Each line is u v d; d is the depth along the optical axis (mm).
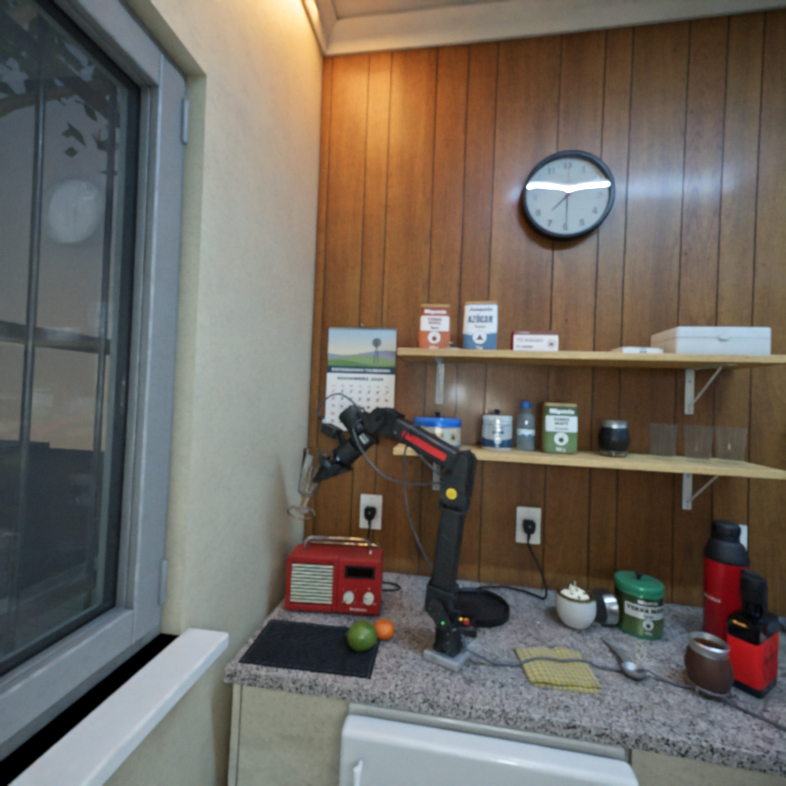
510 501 1333
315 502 1433
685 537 1254
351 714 841
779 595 1214
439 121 1399
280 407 1207
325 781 885
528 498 1325
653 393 1276
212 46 831
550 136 1342
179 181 771
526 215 1310
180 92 768
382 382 1398
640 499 1275
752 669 867
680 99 1286
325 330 1443
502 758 756
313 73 1381
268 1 1058
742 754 733
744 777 768
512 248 1352
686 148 1280
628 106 1309
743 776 768
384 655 944
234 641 998
